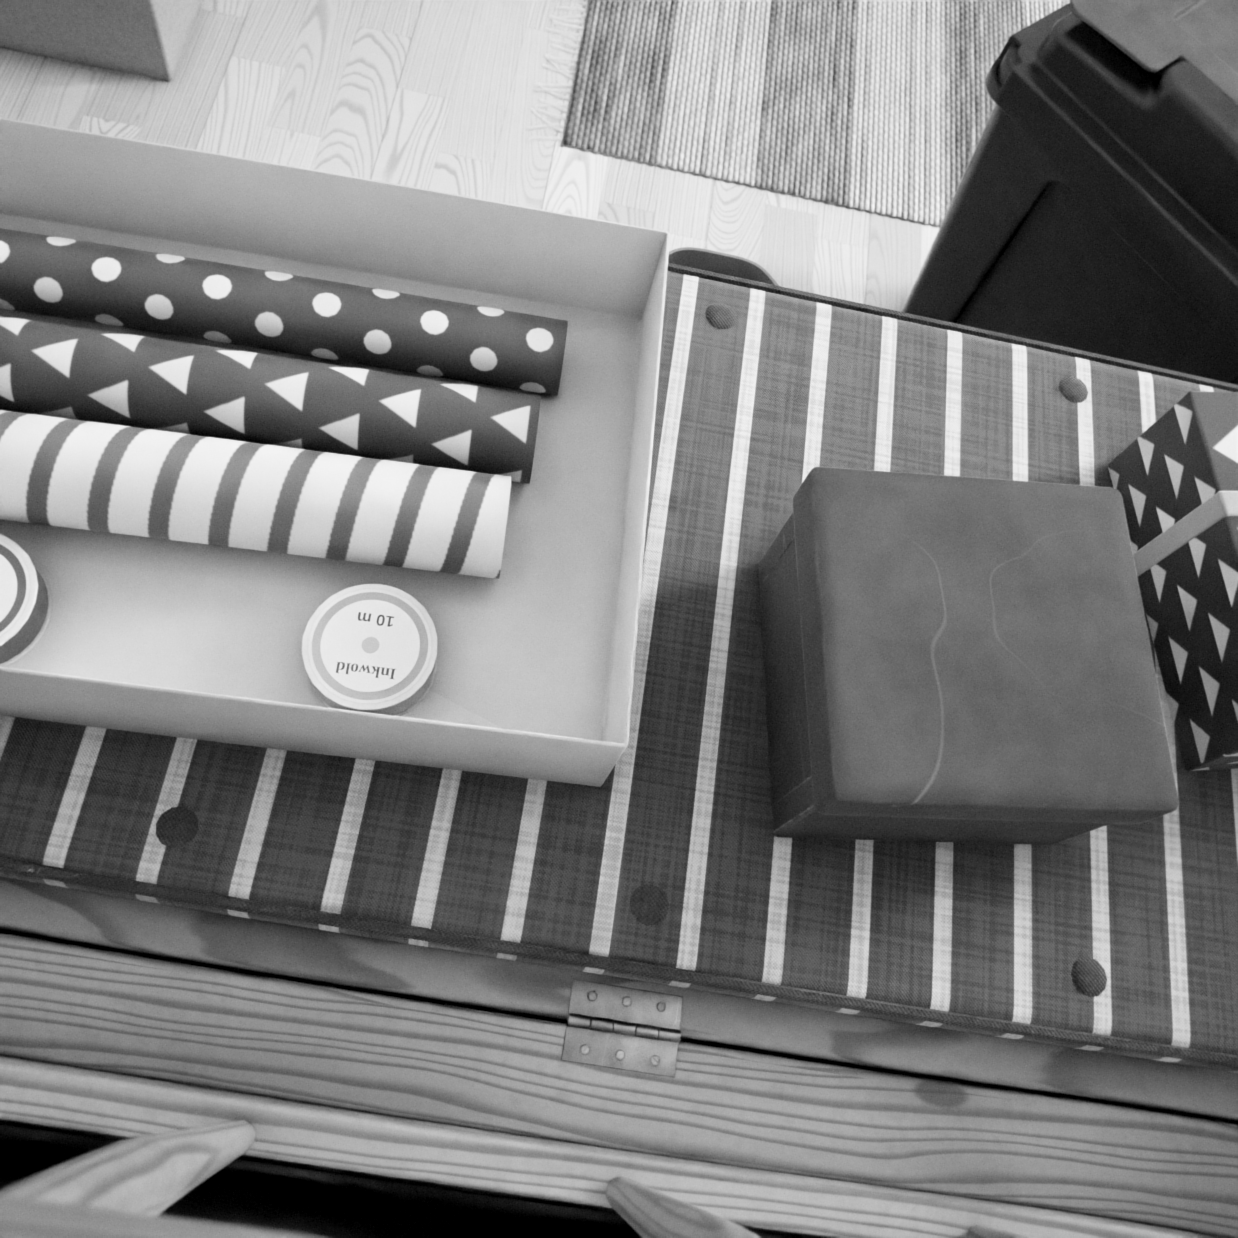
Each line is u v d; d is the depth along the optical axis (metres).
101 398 0.604
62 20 1.273
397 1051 0.578
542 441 0.679
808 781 0.556
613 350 0.711
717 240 1.373
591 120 1.408
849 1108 0.600
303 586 0.622
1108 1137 0.614
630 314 0.720
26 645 0.582
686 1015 0.606
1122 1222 0.578
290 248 0.690
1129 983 0.611
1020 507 0.581
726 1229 0.330
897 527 0.565
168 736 0.584
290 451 0.598
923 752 0.522
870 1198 0.534
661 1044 0.598
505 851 0.587
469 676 0.617
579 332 0.713
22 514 0.581
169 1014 0.568
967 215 1.076
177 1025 0.567
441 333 0.648
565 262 0.679
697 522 0.678
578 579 0.648
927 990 0.593
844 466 0.708
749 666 0.647
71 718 0.567
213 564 0.619
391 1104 0.568
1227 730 0.627
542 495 0.665
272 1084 0.564
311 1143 0.508
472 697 0.613
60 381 0.599
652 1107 0.586
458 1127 0.559
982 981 0.599
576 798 0.603
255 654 0.604
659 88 1.446
